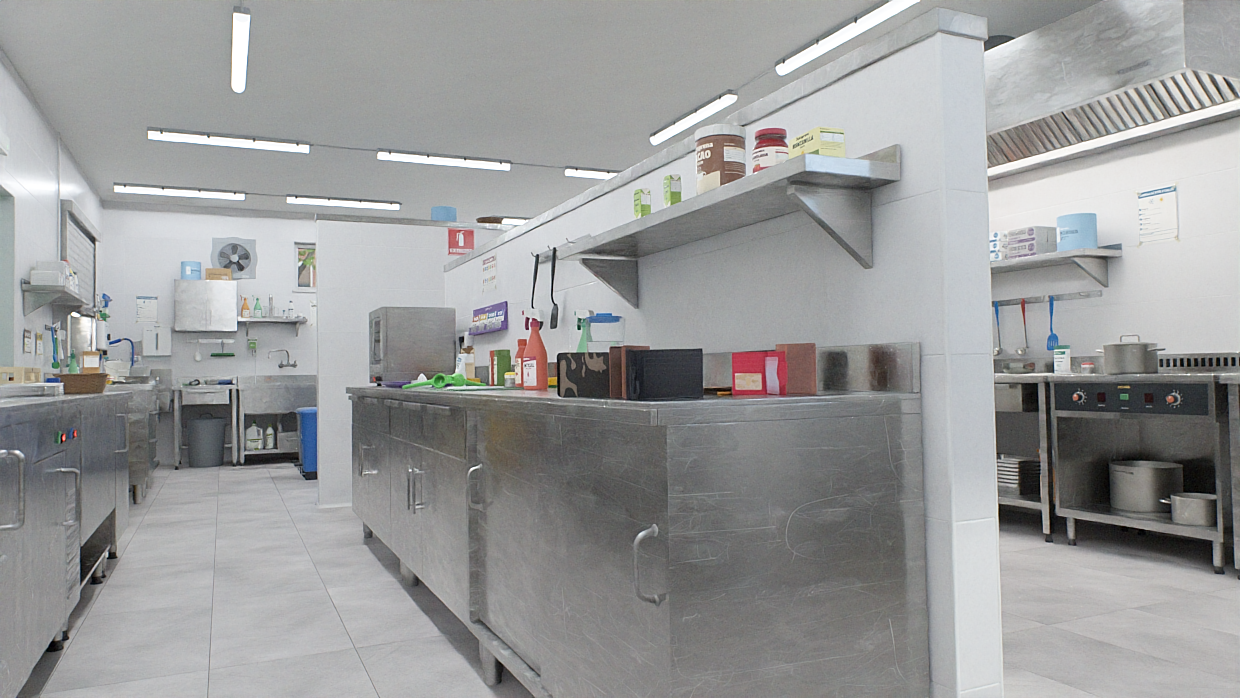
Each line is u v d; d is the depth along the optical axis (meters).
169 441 9.343
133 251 9.260
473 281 4.608
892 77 1.720
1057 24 4.007
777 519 1.492
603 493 1.660
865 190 1.776
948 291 1.598
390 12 4.571
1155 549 4.168
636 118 6.552
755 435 1.479
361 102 6.054
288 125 6.571
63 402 2.566
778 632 1.485
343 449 6.066
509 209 10.053
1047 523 4.377
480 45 5.049
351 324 6.118
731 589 1.448
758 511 1.476
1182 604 3.209
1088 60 3.865
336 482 6.038
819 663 1.520
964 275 1.618
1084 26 3.882
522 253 3.851
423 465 3.124
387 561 4.208
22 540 2.129
